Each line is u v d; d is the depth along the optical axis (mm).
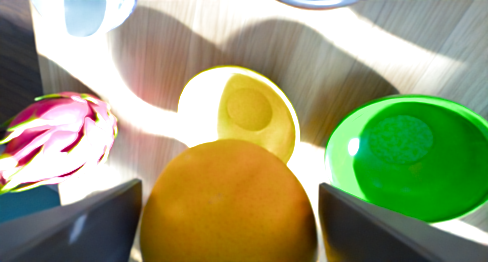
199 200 85
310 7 116
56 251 60
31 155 264
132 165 384
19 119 274
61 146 272
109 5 209
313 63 232
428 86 208
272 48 239
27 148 261
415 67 206
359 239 76
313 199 295
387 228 65
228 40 251
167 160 353
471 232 247
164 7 260
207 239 80
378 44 208
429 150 223
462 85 200
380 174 240
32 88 1836
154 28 274
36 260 54
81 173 300
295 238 86
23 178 265
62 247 62
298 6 118
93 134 293
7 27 1657
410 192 229
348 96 234
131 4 235
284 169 100
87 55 323
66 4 255
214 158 96
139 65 301
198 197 86
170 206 89
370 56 214
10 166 251
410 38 199
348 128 222
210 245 80
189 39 265
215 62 266
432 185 222
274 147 261
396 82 215
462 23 185
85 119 293
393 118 222
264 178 91
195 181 90
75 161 288
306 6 117
